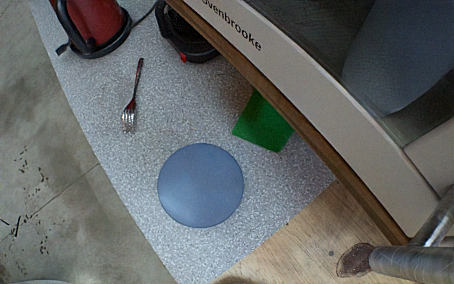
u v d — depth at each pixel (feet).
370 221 1.886
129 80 1.854
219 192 1.318
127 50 1.958
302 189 1.530
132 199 1.553
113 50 1.954
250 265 1.832
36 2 2.340
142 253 4.154
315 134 0.563
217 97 1.768
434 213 0.247
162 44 1.957
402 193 0.370
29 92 5.452
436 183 0.288
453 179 0.256
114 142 1.689
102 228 4.318
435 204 0.308
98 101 1.807
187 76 1.838
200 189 1.327
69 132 5.008
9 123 5.189
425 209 0.334
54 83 5.483
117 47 1.962
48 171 4.730
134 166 1.625
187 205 1.301
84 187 4.592
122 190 1.574
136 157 1.646
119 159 1.646
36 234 4.284
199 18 0.693
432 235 0.228
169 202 1.309
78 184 4.616
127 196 1.560
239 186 1.322
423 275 0.185
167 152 1.649
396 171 0.356
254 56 0.534
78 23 1.629
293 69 0.444
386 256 0.257
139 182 1.588
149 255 4.140
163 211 1.521
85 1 1.516
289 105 0.587
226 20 0.525
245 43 0.529
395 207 0.408
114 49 1.953
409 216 0.382
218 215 1.277
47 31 2.133
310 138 0.594
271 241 1.887
